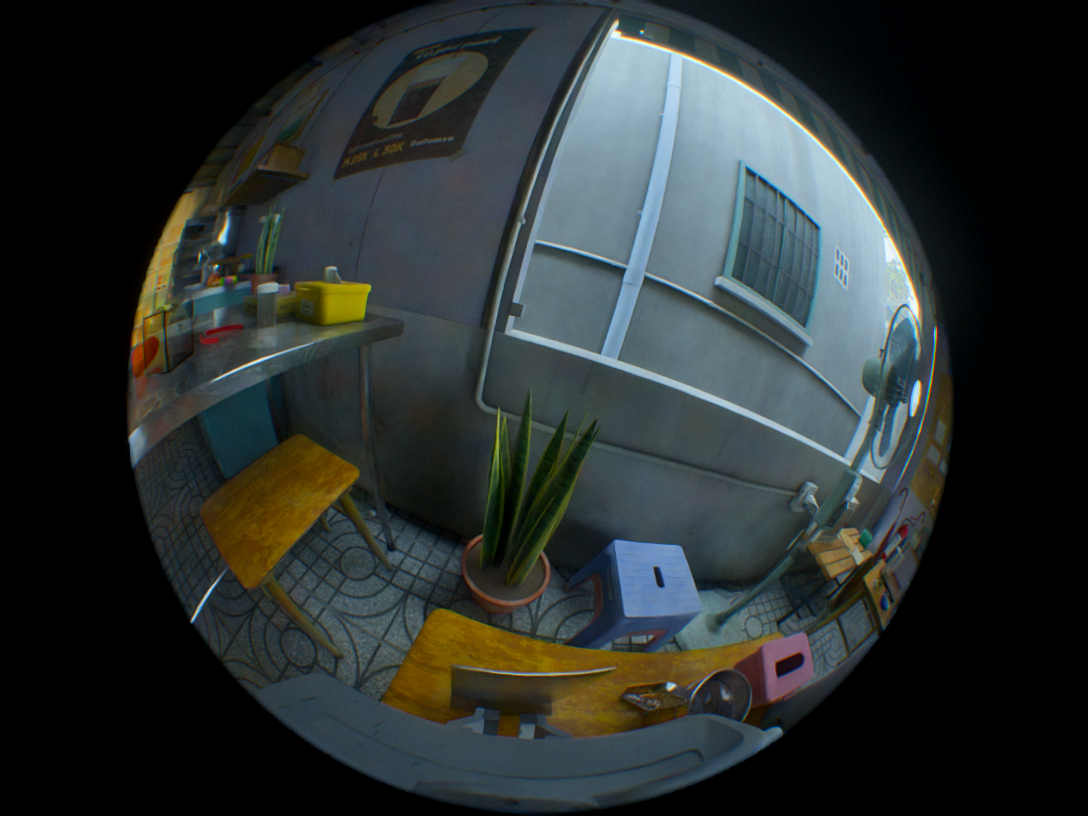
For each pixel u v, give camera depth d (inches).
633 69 22.93
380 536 28.07
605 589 20.52
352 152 15.75
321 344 10.25
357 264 21.78
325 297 11.36
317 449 17.86
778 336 46.54
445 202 18.58
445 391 25.33
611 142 37.46
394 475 31.13
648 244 43.23
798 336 42.90
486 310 22.02
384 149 15.93
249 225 19.52
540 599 26.89
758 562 29.17
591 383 22.92
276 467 13.60
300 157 12.64
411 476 30.52
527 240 19.36
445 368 24.45
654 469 25.05
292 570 16.34
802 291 39.99
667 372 55.43
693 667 6.66
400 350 24.49
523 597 20.92
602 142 37.82
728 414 21.78
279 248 21.43
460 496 30.22
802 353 45.98
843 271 31.71
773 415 53.69
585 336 55.61
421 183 17.87
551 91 12.33
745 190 34.50
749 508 25.30
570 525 29.33
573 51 8.32
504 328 22.38
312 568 18.49
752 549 28.03
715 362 52.51
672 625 16.43
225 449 17.26
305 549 20.08
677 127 31.52
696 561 29.74
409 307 22.73
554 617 24.66
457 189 17.99
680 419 22.79
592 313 53.62
